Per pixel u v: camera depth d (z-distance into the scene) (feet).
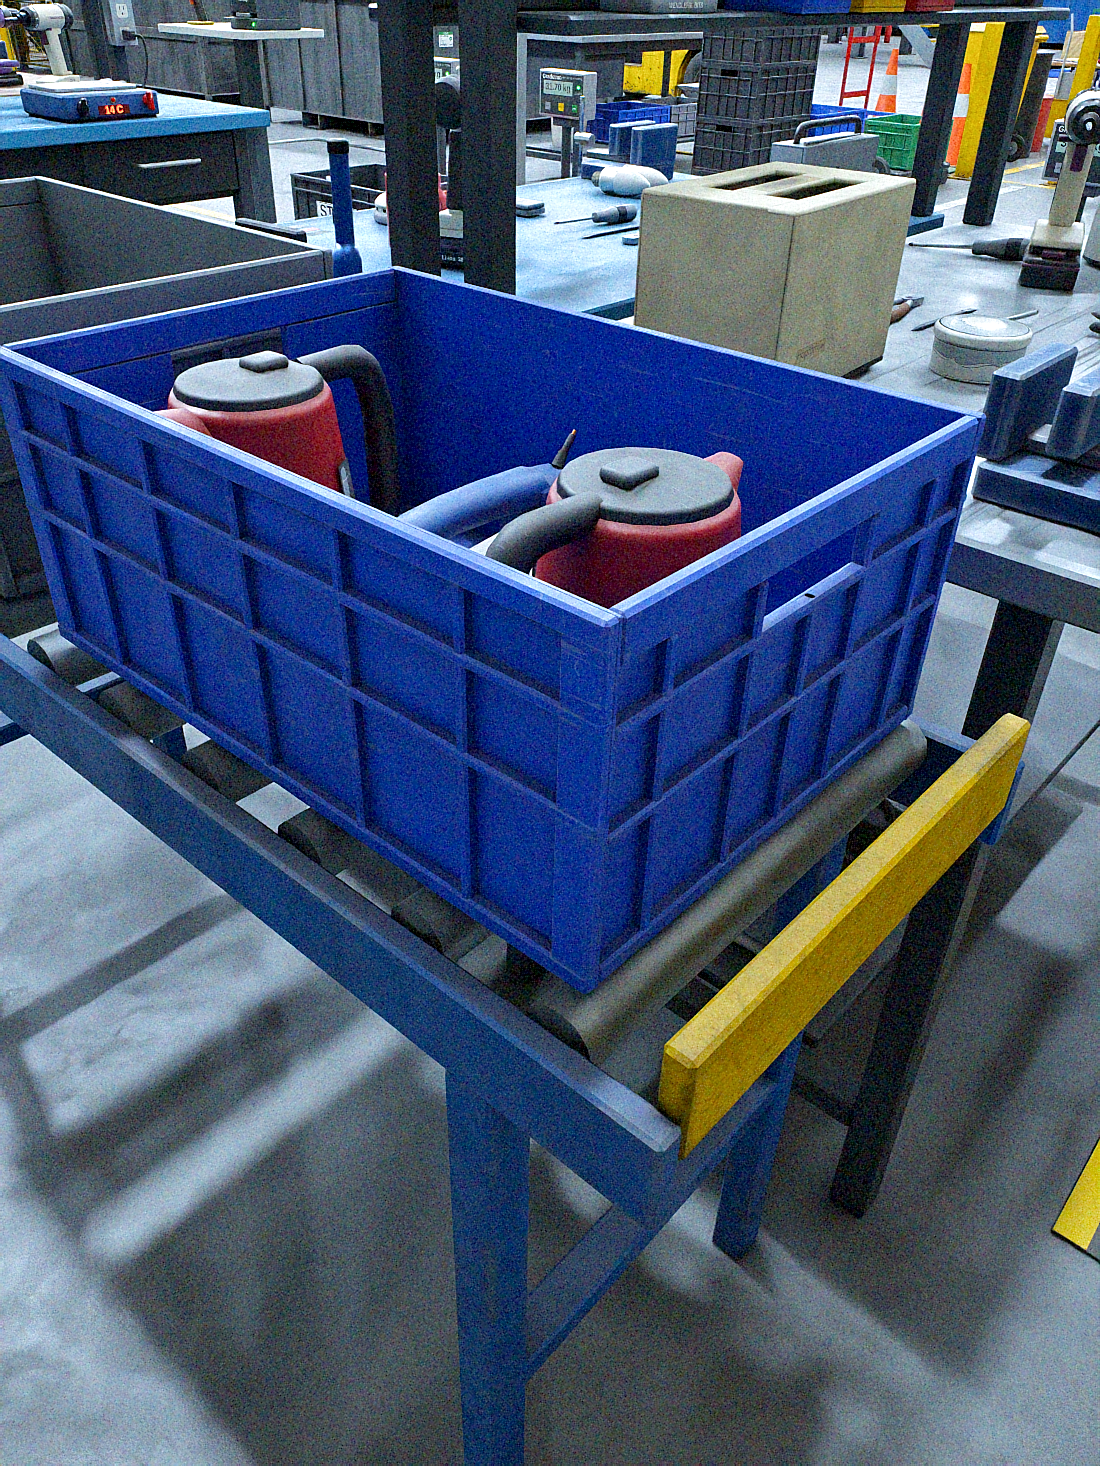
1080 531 2.820
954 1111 4.876
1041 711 6.343
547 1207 4.454
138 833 6.282
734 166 20.761
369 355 2.815
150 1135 4.682
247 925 5.708
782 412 2.583
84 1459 3.671
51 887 5.904
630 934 2.025
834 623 2.196
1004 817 2.764
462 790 1.948
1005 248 5.429
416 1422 3.788
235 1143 4.660
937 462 2.196
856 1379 3.938
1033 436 2.971
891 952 4.755
